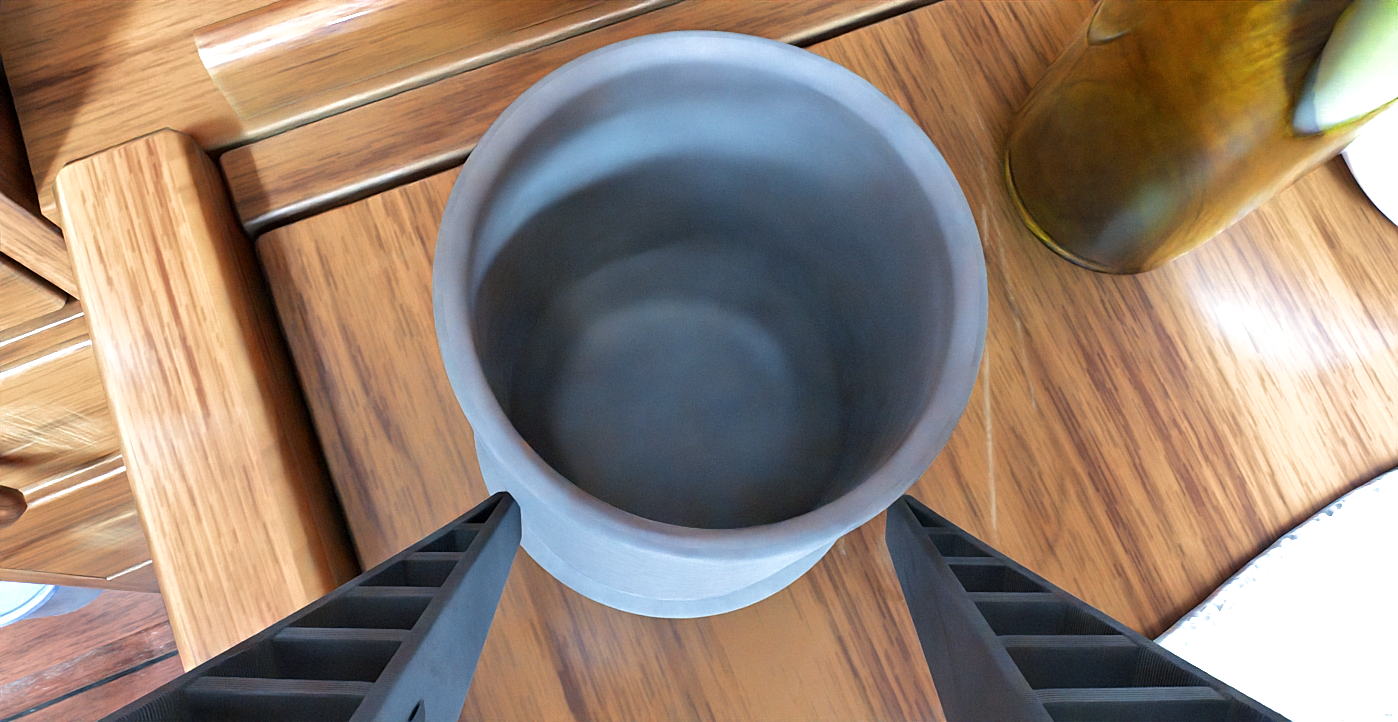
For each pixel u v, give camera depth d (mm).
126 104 251
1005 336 253
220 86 234
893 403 165
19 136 251
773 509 221
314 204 249
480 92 259
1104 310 257
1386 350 261
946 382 132
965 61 273
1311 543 239
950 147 266
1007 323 254
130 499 483
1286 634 234
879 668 229
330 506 231
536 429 219
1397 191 237
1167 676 106
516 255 169
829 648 229
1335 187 272
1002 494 242
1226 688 99
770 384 233
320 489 227
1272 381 255
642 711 222
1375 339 261
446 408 237
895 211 153
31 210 243
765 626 229
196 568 202
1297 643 232
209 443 209
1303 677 231
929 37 274
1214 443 250
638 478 225
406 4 237
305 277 243
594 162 166
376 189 254
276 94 247
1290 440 252
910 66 271
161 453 207
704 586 166
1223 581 241
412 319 242
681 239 217
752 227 202
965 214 138
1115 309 257
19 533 460
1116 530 242
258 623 200
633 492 224
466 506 231
